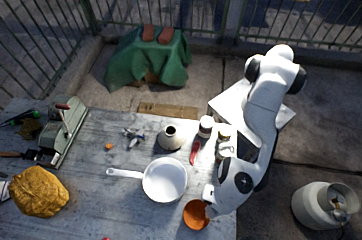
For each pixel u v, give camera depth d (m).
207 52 2.659
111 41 2.745
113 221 0.888
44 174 0.865
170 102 2.225
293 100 2.255
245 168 0.728
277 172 1.805
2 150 1.066
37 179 0.839
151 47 1.892
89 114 1.195
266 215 1.614
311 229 1.563
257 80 0.726
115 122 1.166
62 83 2.193
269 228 1.564
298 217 1.503
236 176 0.653
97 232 0.864
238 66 2.546
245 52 2.569
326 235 1.543
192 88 2.339
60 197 0.874
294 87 0.704
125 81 2.251
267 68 0.714
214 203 0.722
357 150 1.930
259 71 0.717
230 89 1.423
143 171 1.010
